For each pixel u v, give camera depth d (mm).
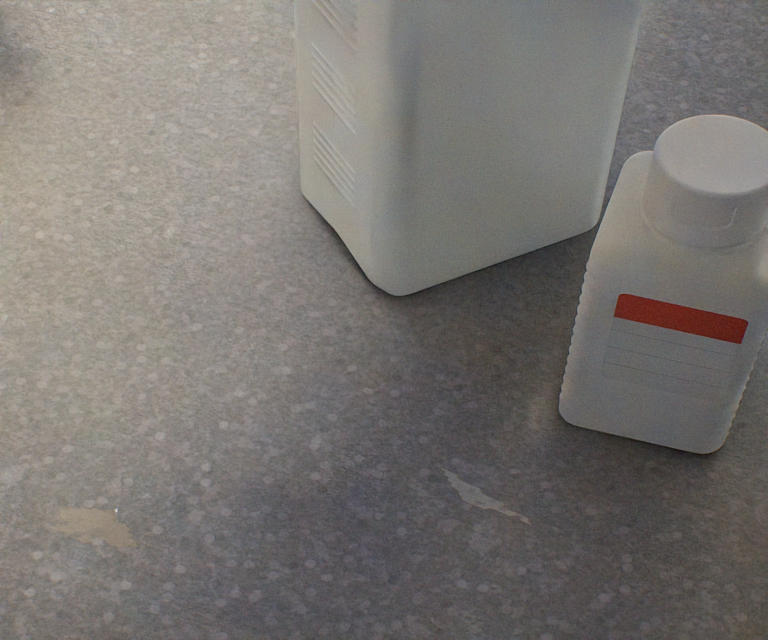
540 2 548
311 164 652
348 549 590
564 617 576
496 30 549
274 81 725
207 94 720
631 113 718
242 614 575
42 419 620
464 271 658
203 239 672
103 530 593
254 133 707
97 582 581
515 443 618
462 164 600
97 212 680
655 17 753
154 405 625
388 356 640
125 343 641
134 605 576
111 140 703
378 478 608
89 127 707
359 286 660
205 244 671
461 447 616
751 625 576
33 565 584
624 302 551
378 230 622
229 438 617
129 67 729
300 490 604
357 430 620
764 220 533
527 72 574
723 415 590
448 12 532
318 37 586
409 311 653
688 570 588
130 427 619
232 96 719
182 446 614
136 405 625
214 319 649
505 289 660
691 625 575
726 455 616
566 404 613
